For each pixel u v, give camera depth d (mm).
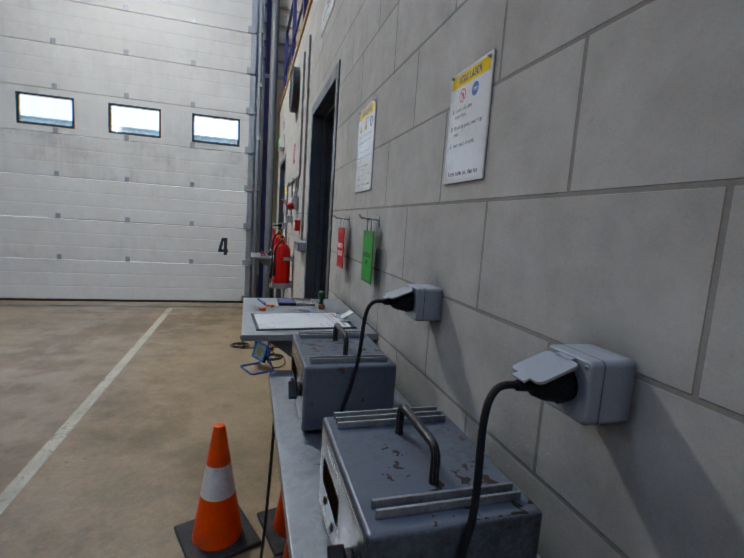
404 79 1183
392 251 1242
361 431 609
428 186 1004
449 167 891
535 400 614
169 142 6048
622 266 478
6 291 5764
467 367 805
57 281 5912
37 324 4734
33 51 5475
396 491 476
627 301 470
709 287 387
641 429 449
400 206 1187
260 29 6126
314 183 2985
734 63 372
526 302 640
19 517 1820
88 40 5619
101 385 3223
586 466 520
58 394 3023
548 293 594
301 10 4414
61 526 1785
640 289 455
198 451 2415
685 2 416
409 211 1119
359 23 1709
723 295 376
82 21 5572
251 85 6234
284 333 1284
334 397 886
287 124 5046
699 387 393
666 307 426
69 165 5758
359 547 426
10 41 5396
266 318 1440
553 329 582
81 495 1984
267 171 6401
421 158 1050
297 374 970
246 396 3197
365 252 1408
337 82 2091
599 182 512
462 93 844
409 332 1096
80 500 1950
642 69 460
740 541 358
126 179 5963
